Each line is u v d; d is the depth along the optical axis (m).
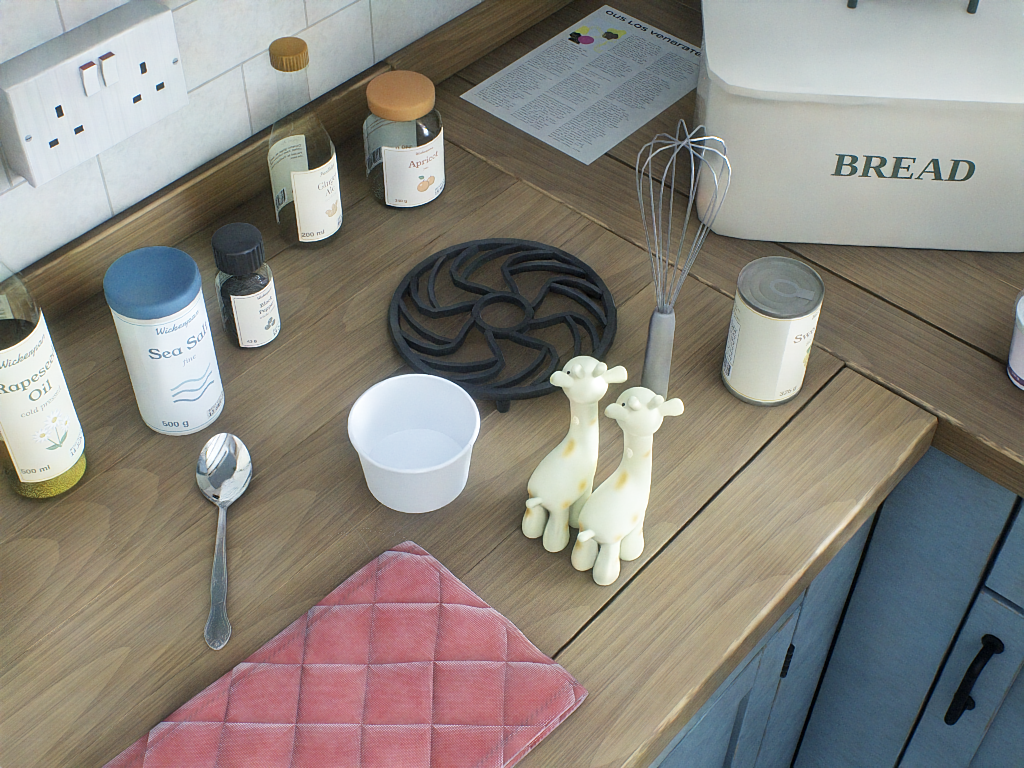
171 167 1.155
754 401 1.072
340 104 1.269
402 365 1.099
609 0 1.490
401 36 1.304
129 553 0.965
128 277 0.963
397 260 1.187
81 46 0.988
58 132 1.001
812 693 1.462
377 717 0.855
